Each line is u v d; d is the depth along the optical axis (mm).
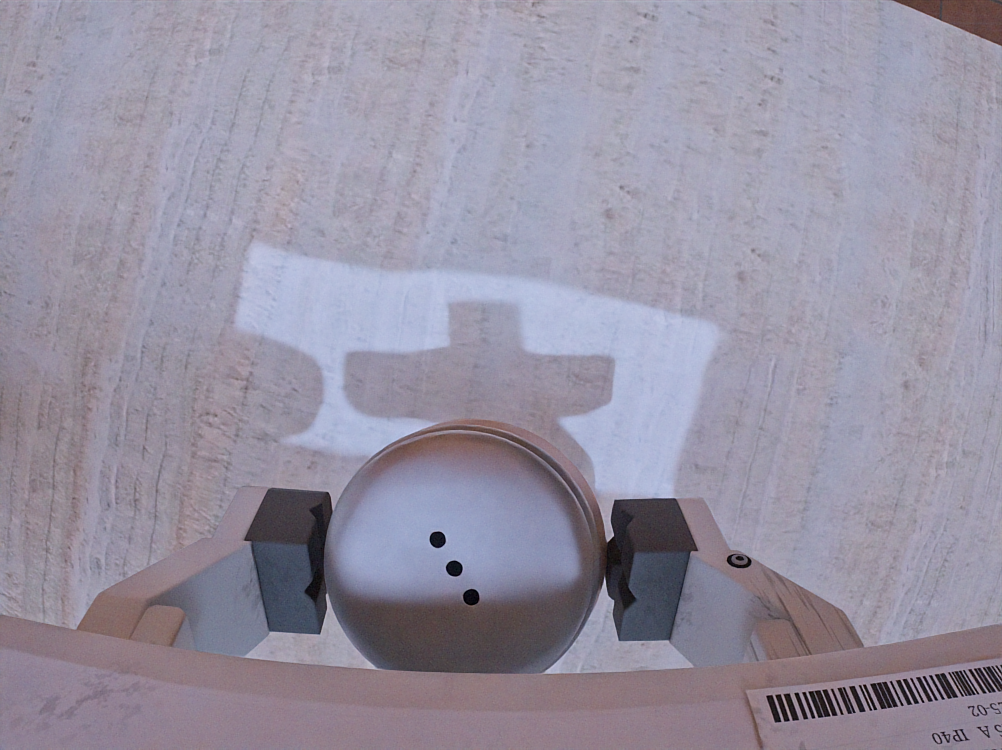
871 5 277
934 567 304
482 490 90
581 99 279
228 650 91
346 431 289
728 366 291
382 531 90
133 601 76
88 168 274
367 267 283
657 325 288
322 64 274
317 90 275
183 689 56
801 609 81
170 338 283
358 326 285
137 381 284
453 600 88
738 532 298
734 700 58
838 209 286
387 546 89
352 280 283
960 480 300
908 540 301
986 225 288
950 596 306
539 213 283
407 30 274
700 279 287
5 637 57
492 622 87
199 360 284
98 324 281
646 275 286
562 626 87
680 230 285
